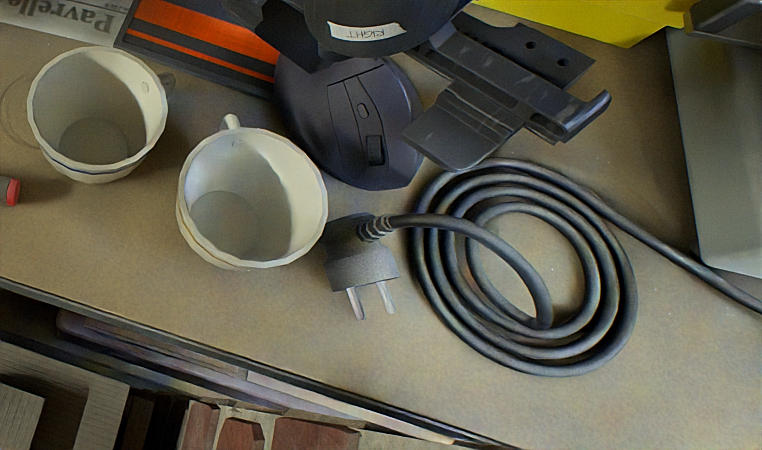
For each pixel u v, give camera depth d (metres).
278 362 0.291
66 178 0.326
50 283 0.304
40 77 0.283
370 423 0.150
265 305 0.301
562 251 0.315
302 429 0.179
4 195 0.306
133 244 0.313
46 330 0.940
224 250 0.308
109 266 0.308
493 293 0.293
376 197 0.325
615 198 0.327
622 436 0.280
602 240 0.308
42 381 0.343
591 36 0.365
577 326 0.291
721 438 0.281
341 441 0.152
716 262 0.296
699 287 0.308
